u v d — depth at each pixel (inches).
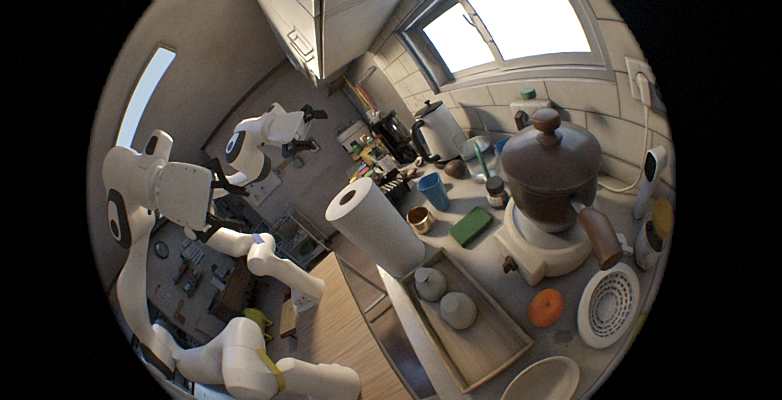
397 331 41.12
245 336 9.46
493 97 17.75
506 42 12.17
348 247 87.50
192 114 39.25
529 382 3.43
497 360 6.17
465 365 7.13
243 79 53.51
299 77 73.22
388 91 42.24
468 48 18.64
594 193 4.76
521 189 7.40
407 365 31.12
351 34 19.37
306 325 25.34
